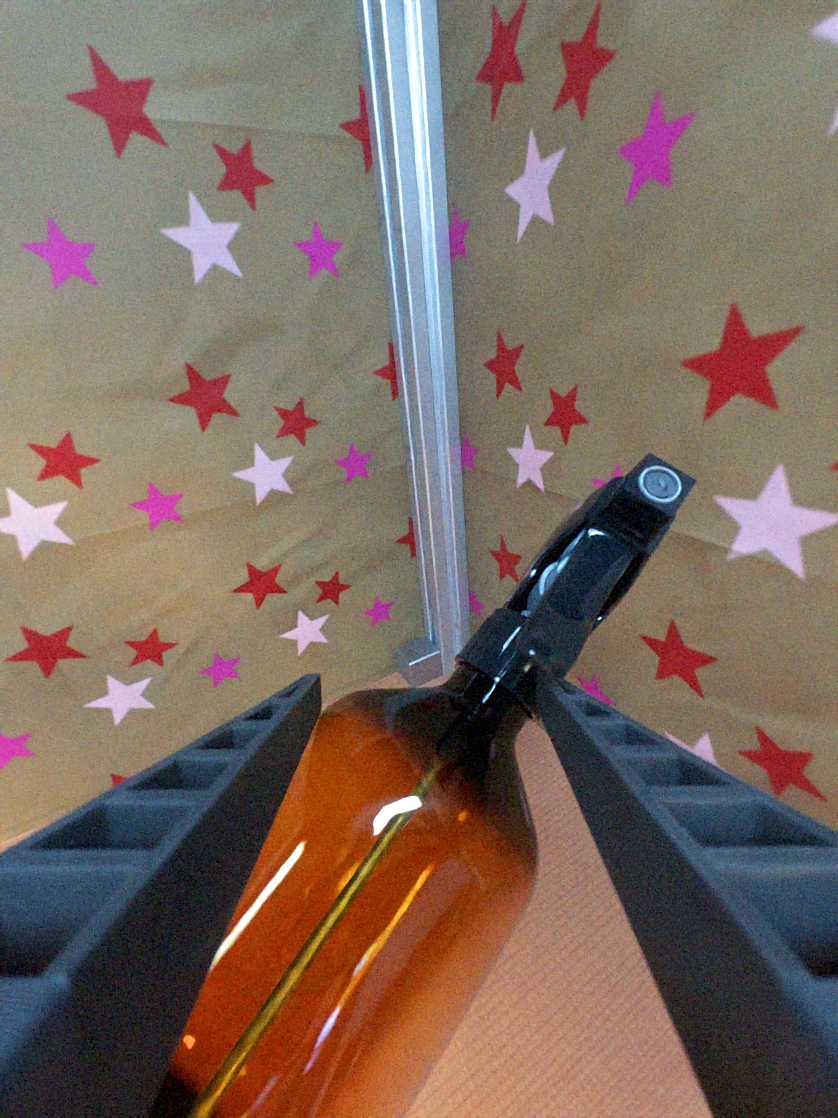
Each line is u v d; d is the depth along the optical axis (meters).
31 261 0.262
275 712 0.101
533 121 0.244
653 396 0.229
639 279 0.218
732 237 0.180
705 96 0.174
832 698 0.197
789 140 0.157
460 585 0.464
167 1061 0.051
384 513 0.435
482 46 0.259
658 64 0.185
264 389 0.345
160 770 0.072
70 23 0.238
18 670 0.333
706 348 0.200
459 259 0.332
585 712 0.099
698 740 0.267
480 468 0.387
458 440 0.401
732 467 0.205
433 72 0.291
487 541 0.412
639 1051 0.232
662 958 0.056
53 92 0.243
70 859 0.052
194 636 0.388
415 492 0.428
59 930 0.052
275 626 0.422
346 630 0.463
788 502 0.190
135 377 0.304
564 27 0.215
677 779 0.074
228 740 0.087
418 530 0.447
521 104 0.248
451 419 0.389
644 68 0.190
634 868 0.063
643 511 0.103
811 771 0.214
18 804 0.367
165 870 0.051
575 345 0.262
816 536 0.184
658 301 0.213
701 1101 0.215
